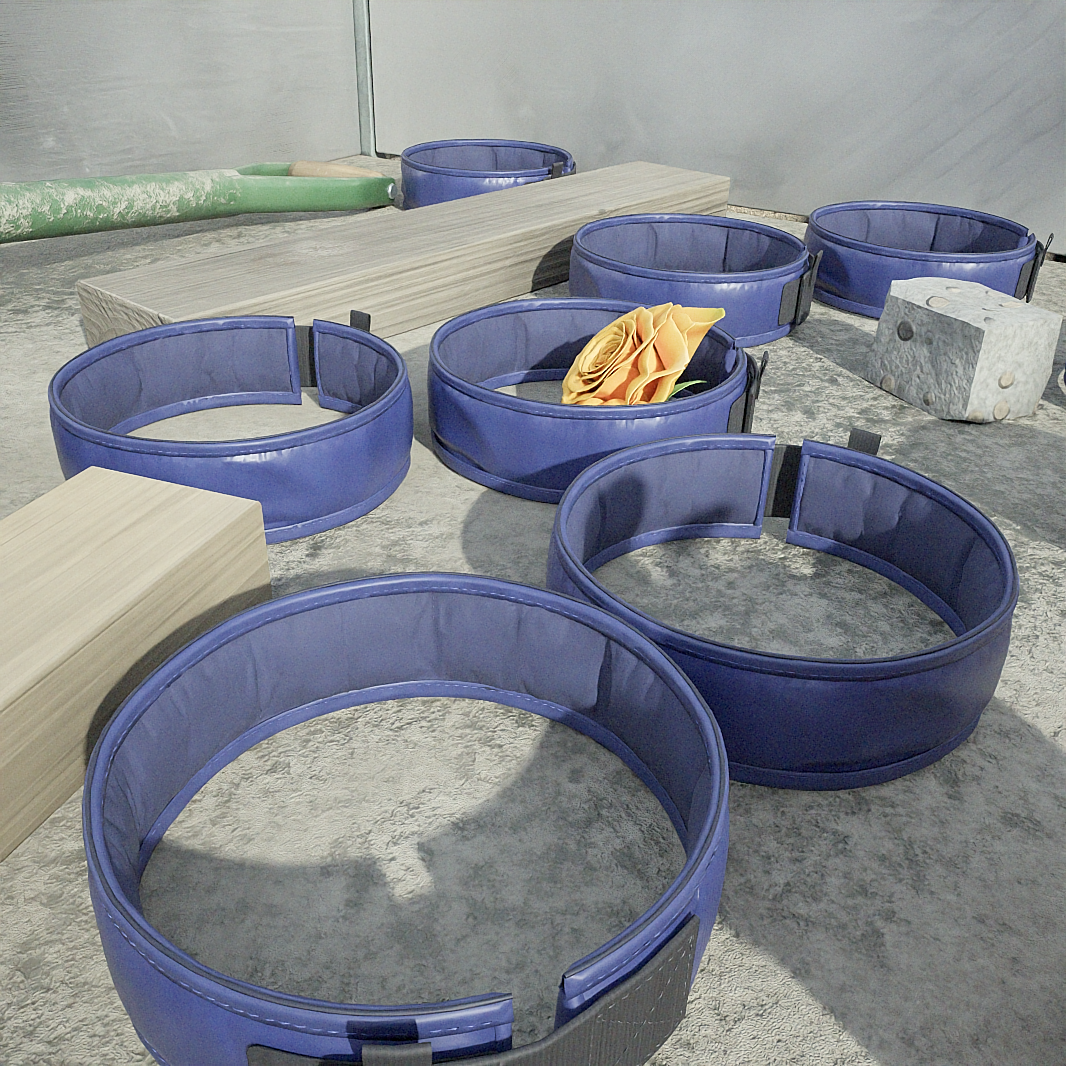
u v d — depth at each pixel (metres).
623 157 1.033
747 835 0.304
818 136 0.929
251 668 0.311
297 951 0.265
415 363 0.626
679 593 0.414
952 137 0.874
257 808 0.308
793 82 0.921
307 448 0.422
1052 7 0.801
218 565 0.358
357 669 0.332
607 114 1.022
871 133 0.905
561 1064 0.204
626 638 0.304
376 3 1.103
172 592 0.336
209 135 0.999
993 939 0.274
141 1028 0.223
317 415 0.555
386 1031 0.195
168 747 0.282
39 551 0.340
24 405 0.556
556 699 0.335
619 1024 0.213
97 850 0.227
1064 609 0.412
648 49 0.975
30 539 0.347
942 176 0.891
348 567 0.425
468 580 0.326
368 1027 0.194
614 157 1.038
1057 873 0.294
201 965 0.203
